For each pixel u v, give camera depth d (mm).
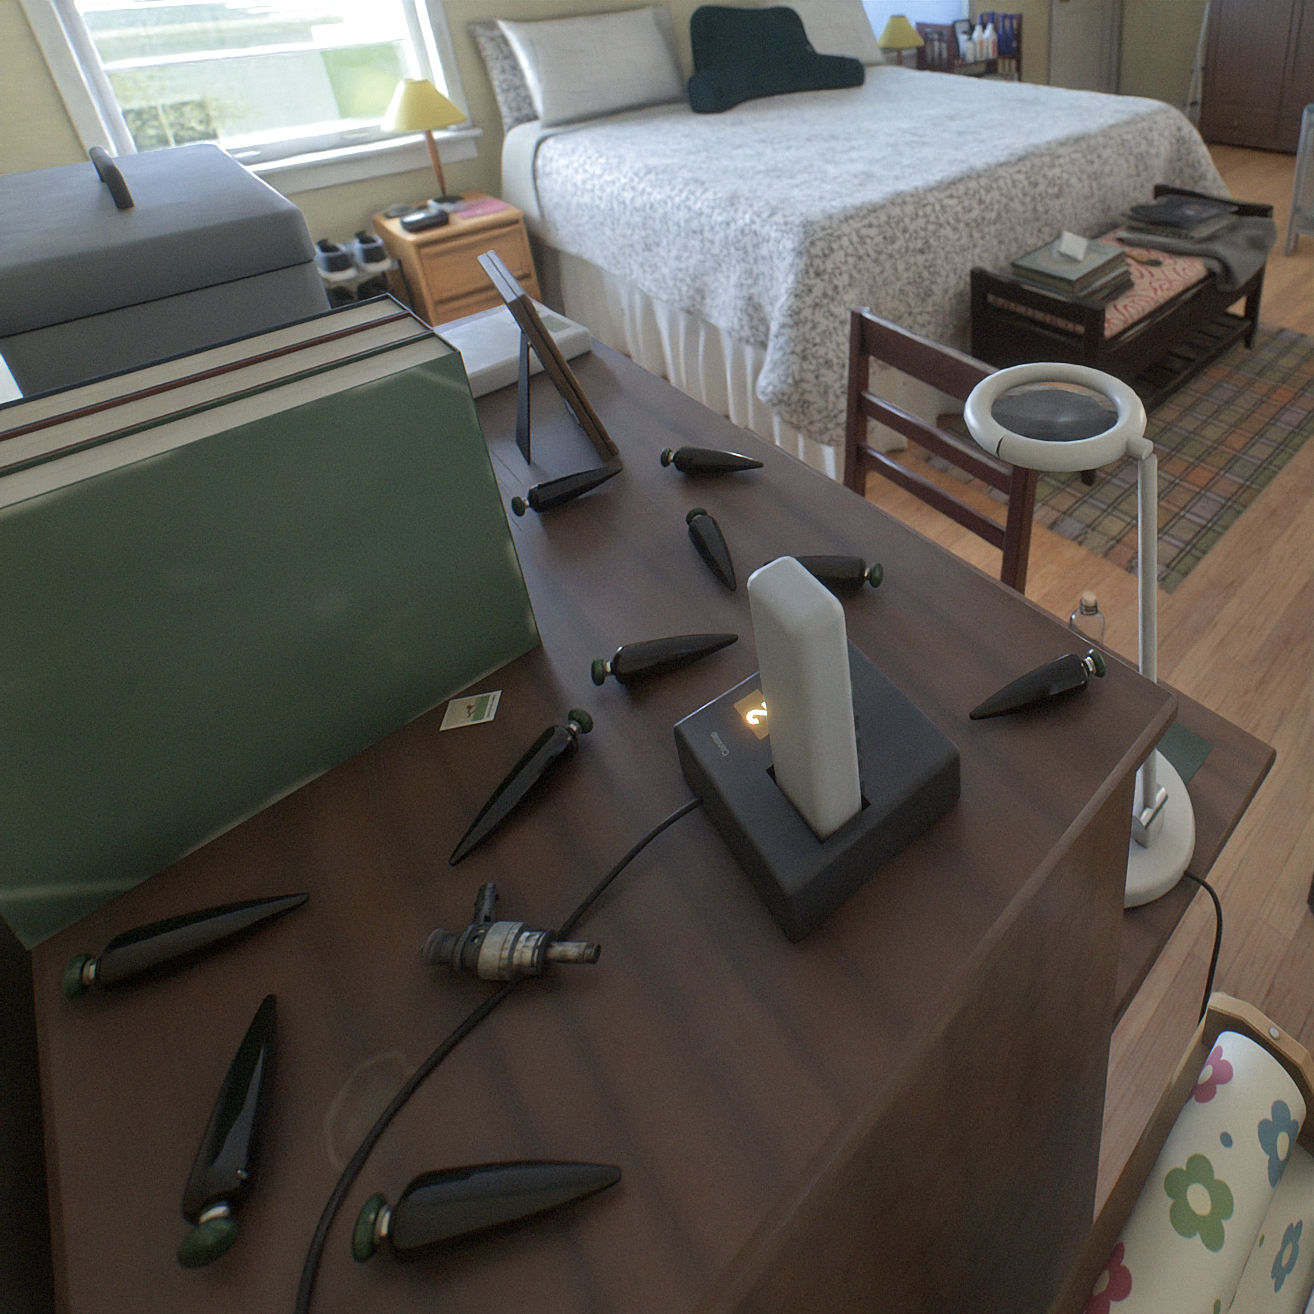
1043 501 2368
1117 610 2000
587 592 616
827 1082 352
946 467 2533
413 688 514
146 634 409
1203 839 774
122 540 394
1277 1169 522
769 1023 371
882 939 401
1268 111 5543
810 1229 360
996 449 654
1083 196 2995
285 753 470
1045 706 516
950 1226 488
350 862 441
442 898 423
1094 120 3205
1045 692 507
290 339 512
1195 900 1409
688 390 2851
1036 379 728
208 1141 324
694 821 456
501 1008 379
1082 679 513
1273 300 3556
